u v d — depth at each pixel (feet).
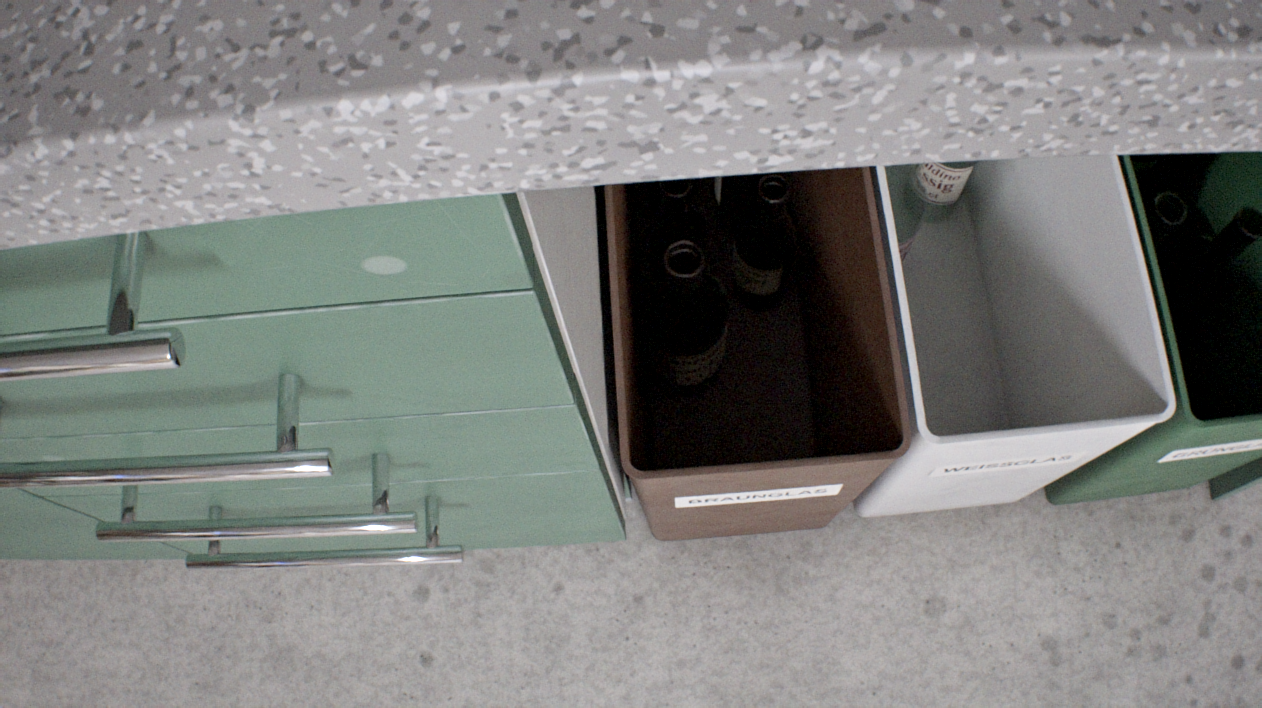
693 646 3.327
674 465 3.519
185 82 0.585
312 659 3.354
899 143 0.656
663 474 2.325
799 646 3.310
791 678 3.277
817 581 3.379
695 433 3.552
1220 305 3.153
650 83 0.578
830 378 3.199
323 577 3.448
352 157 0.628
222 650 3.371
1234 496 3.387
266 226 0.988
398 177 0.657
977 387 3.560
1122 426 2.321
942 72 0.579
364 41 0.587
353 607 3.411
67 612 3.427
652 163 0.664
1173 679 3.190
